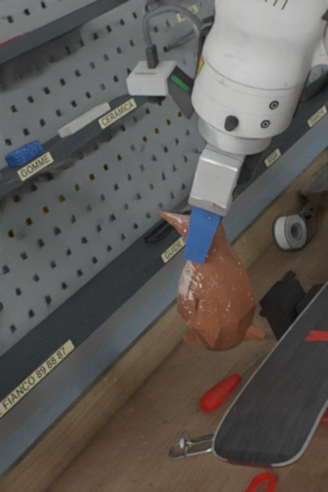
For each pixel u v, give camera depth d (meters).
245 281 0.766
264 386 0.736
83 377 1.183
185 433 1.011
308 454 0.896
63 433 1.121
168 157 1.365
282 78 0.585
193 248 0.723
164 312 1.315
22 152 1.024
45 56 1.189
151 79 0.640
